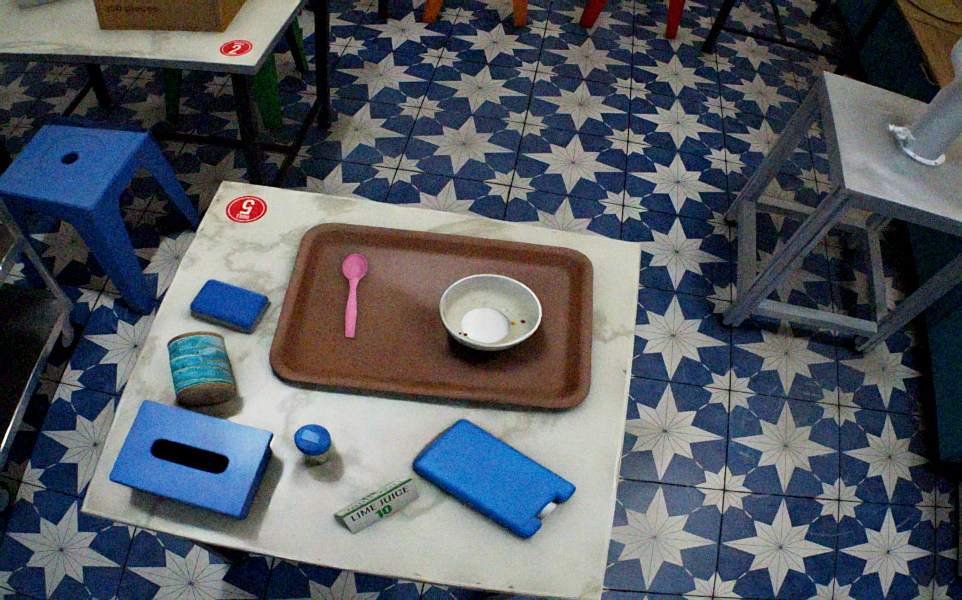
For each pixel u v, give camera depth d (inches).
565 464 36.65
